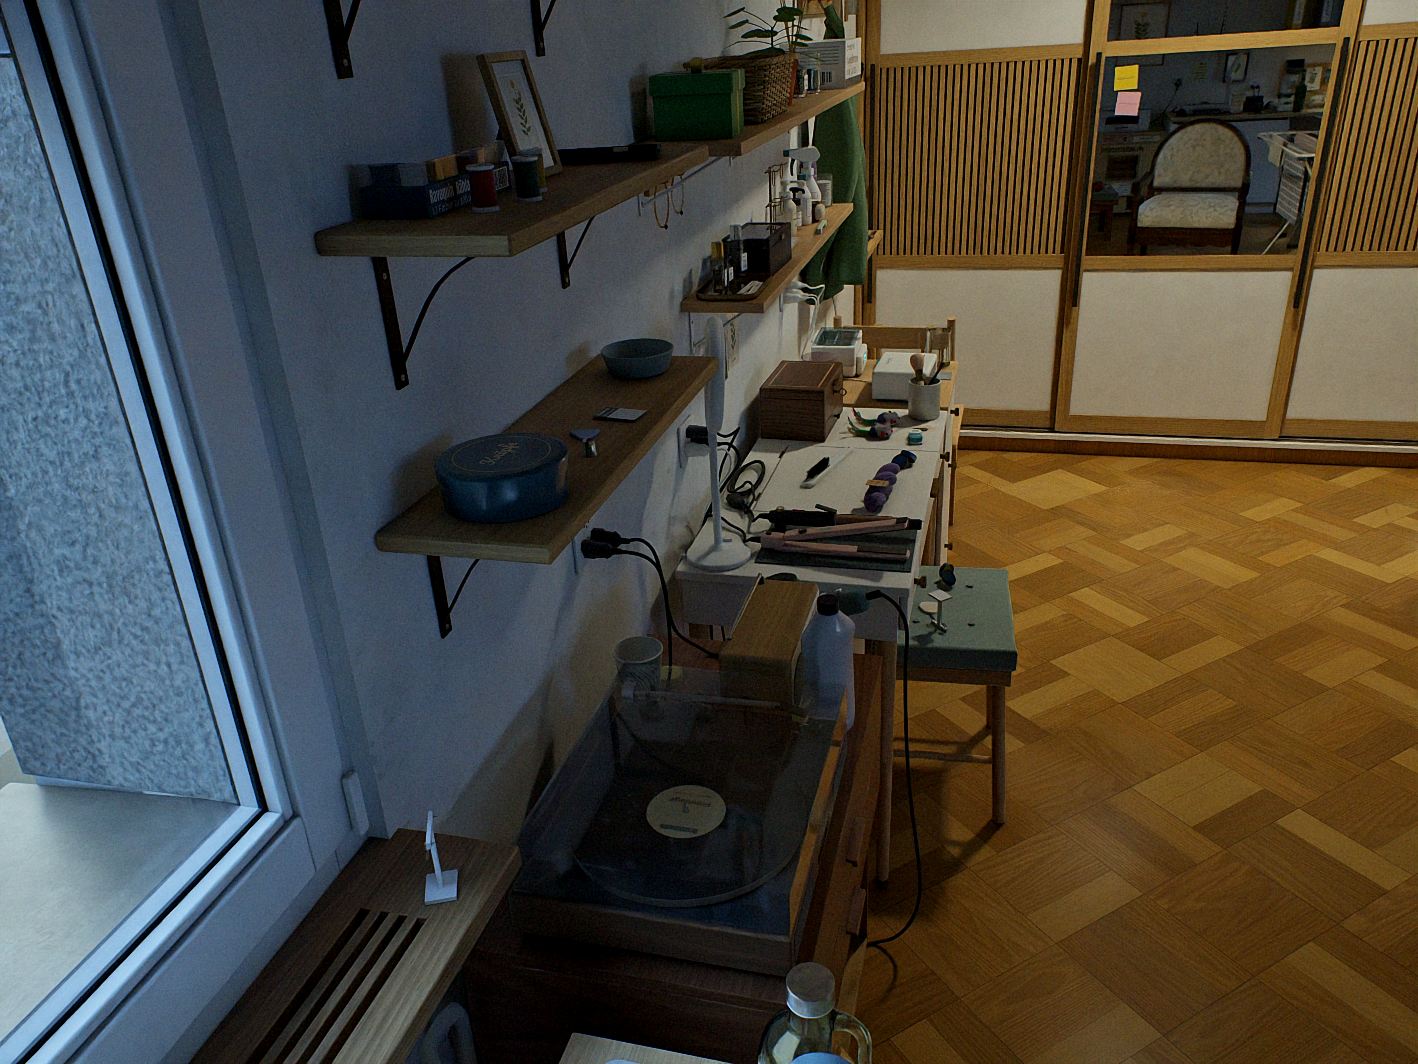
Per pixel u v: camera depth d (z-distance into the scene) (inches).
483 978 52.38
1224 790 101.83
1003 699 94.53
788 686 63.43
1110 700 115.56
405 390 47.10
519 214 41.79
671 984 49.17
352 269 42.84
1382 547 143.54
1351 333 161.90
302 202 39.66
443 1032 49.91
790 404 105.84
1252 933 86.49
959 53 159.46
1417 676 116.92
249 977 41.19
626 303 73.18
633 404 58.98
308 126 39.75
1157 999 81.28
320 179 40.59
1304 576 137.61
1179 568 141.15
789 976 36.11
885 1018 80.82
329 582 42.92
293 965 42.03
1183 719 111.96
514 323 56.95
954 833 98.27
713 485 82.12
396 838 48.24
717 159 71.63
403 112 45.68
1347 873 91.83
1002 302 172.78
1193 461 172.85
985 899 90.92
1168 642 125.28
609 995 50.55
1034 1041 78.50
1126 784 103.22
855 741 64.50
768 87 78.76
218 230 36.99
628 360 62.08
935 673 94.17
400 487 47.21
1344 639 124.08
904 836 98.23
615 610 74.99
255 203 37.26
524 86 50.62
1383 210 154.21
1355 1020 79.06
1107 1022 79.67
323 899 45.08
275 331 38.66
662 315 80.86
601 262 68.32
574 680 68.43
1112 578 139.65
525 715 61.52
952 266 172.21
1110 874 92.84
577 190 47.05
